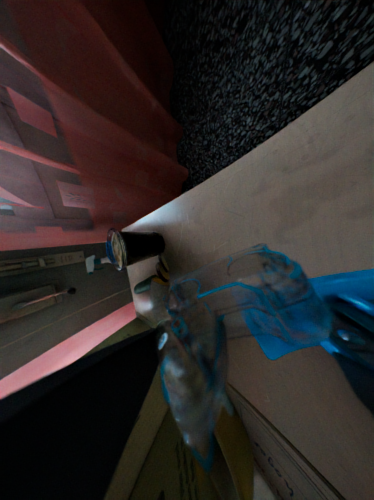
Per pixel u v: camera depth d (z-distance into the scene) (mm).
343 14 579
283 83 657
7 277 505
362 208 119
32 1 556
